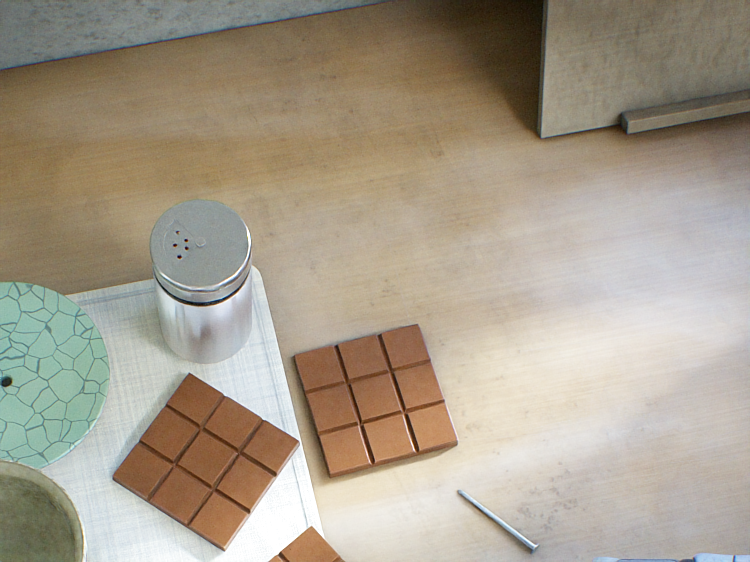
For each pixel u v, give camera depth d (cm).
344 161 107.0
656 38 103.5
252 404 100.2
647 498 98.7
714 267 104.6
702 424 100.6
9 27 105.5
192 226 92.1
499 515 98.1
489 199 106.1
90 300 102.6
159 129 107.6
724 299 103.8
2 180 105.9
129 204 105.5
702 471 99.4
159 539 96.8
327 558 95.7
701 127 108.5
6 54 108.2
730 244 105.3
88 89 108.6
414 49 110.3
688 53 104.9
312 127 107.9
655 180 106.9
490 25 111.2
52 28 106.6
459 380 101.3
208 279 90.9
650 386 101.4
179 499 96.9
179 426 98.6
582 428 100.3
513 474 99.1
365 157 107.1
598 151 107.6
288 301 103.1
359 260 104.3
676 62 105.2
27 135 107.2
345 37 110.6
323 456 99.1
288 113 108.3
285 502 97.8
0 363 99.4
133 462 97.7
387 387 100.2
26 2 103.5
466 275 104.1
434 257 104.5
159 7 107.1
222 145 107.2
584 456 99.6
